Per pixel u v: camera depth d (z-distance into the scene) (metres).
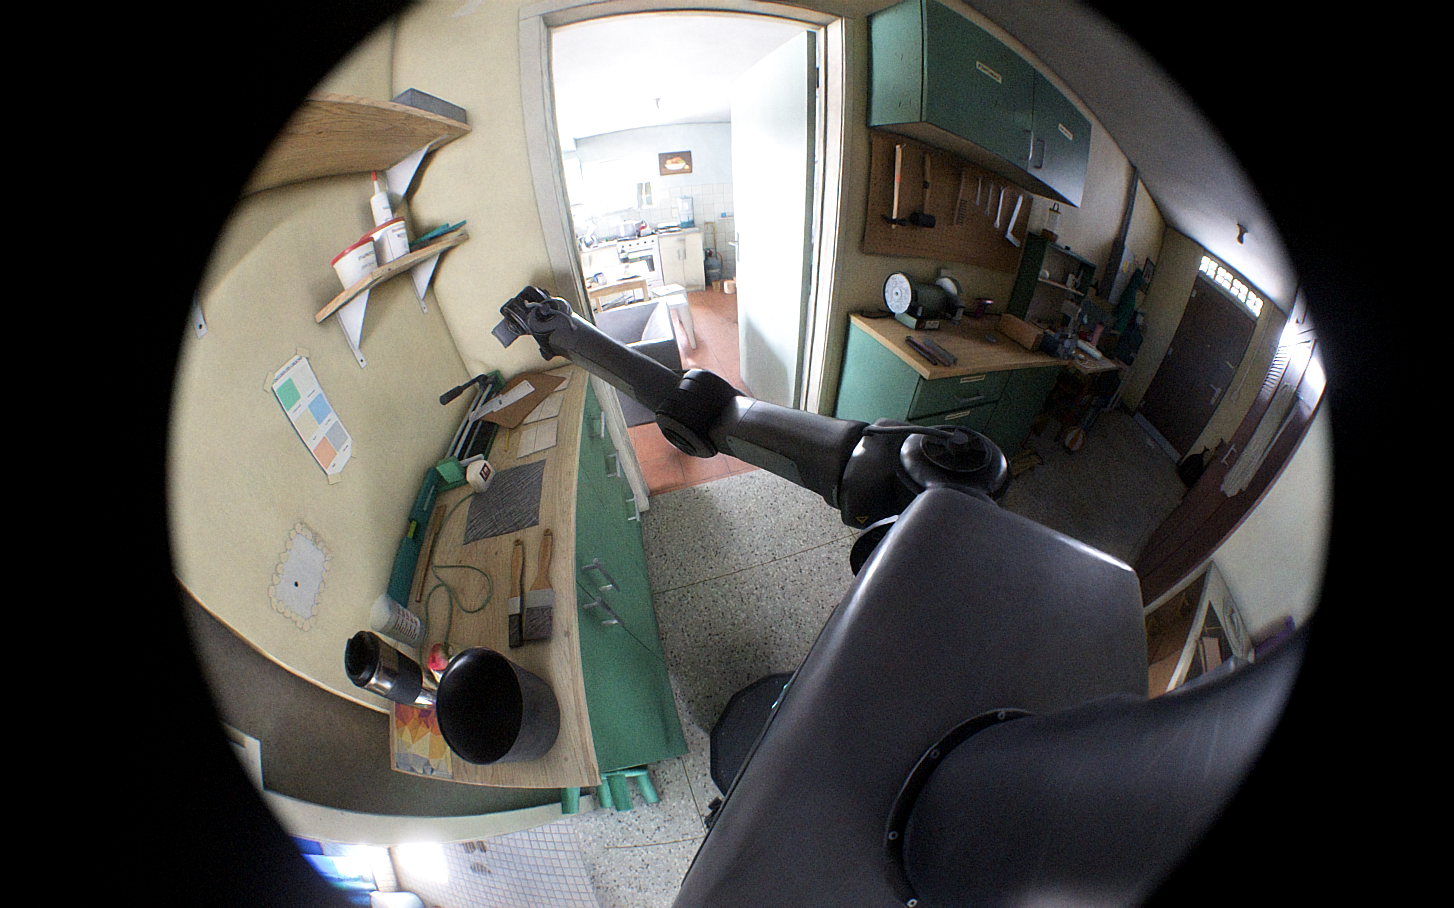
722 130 2.946
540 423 0.793
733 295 4.003
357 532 0.348
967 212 0.949
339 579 0.275
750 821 0.065
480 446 0.715
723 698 1.067
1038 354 1.097
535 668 0.389
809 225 1.059
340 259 0.201
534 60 0.282
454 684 0.287
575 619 0.459
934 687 0.088
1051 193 0.714
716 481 1.795
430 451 0.643
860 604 0.113
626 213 3.474
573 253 0.820
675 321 3.412
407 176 0.323
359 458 0.380
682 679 1.114
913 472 0.226
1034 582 0.109
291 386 0.187
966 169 0.766
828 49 0.477
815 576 1.408
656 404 0.405
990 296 1.332
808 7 0.307
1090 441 2.036
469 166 0.446
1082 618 0.093
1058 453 1.924
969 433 0.230
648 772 0.861
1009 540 0.125
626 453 1.373
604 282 2.223
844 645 0.103
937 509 0.139
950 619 0.104
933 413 1.108
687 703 1.051
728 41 0.842
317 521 0.248
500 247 0.667
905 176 0.817
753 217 1.412
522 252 0.709
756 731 0.790
